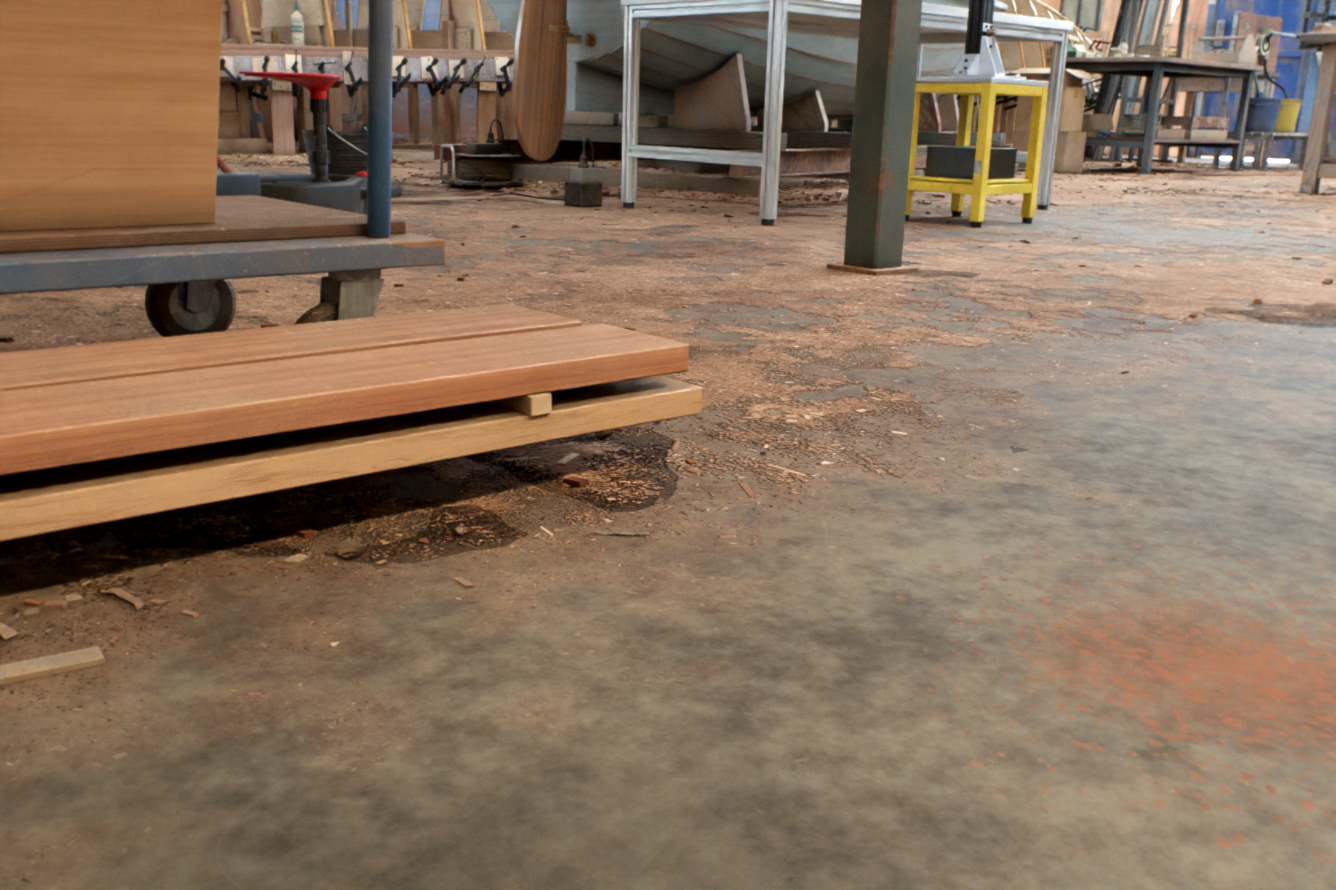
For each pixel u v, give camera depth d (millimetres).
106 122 1260
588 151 6031
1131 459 1325
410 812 628
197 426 886
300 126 7479
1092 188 6516
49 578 913
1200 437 1426
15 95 1195
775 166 3831
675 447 1316
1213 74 8516
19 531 822
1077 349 1948
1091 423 1476
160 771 659
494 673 783
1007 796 660
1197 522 1122
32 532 827
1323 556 1040
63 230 1269
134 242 1273
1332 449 1391
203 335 1153
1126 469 1286
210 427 892
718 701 755
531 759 682
